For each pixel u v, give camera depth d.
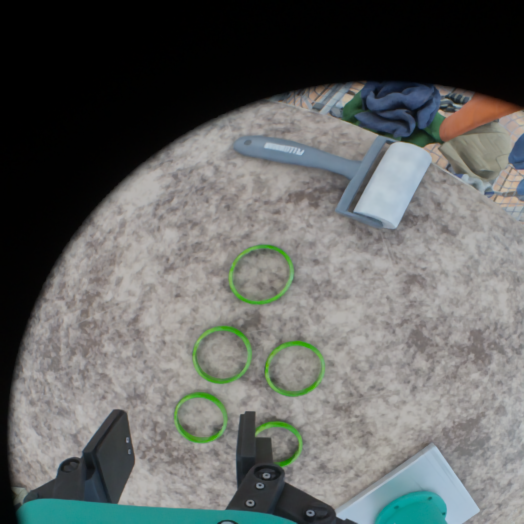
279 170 0.239
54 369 0.249
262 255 0.290
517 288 0.397
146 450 0.355
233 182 0.231
